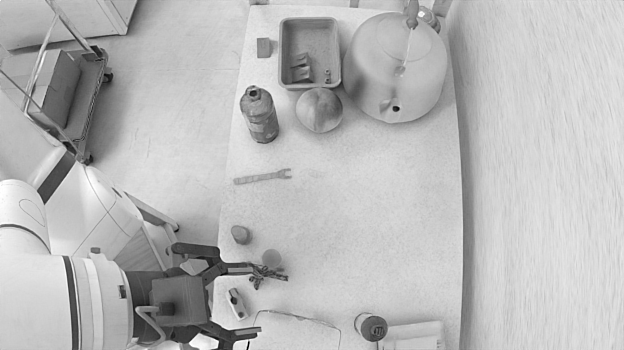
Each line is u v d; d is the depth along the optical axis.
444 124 0.759
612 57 0.314
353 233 0.702
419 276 0.678
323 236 0.701
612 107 0.323
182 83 1.433
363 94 0.703
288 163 0.740
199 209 1.297
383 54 0.647
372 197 0.720
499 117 0.639
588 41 0.358
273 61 0.803
